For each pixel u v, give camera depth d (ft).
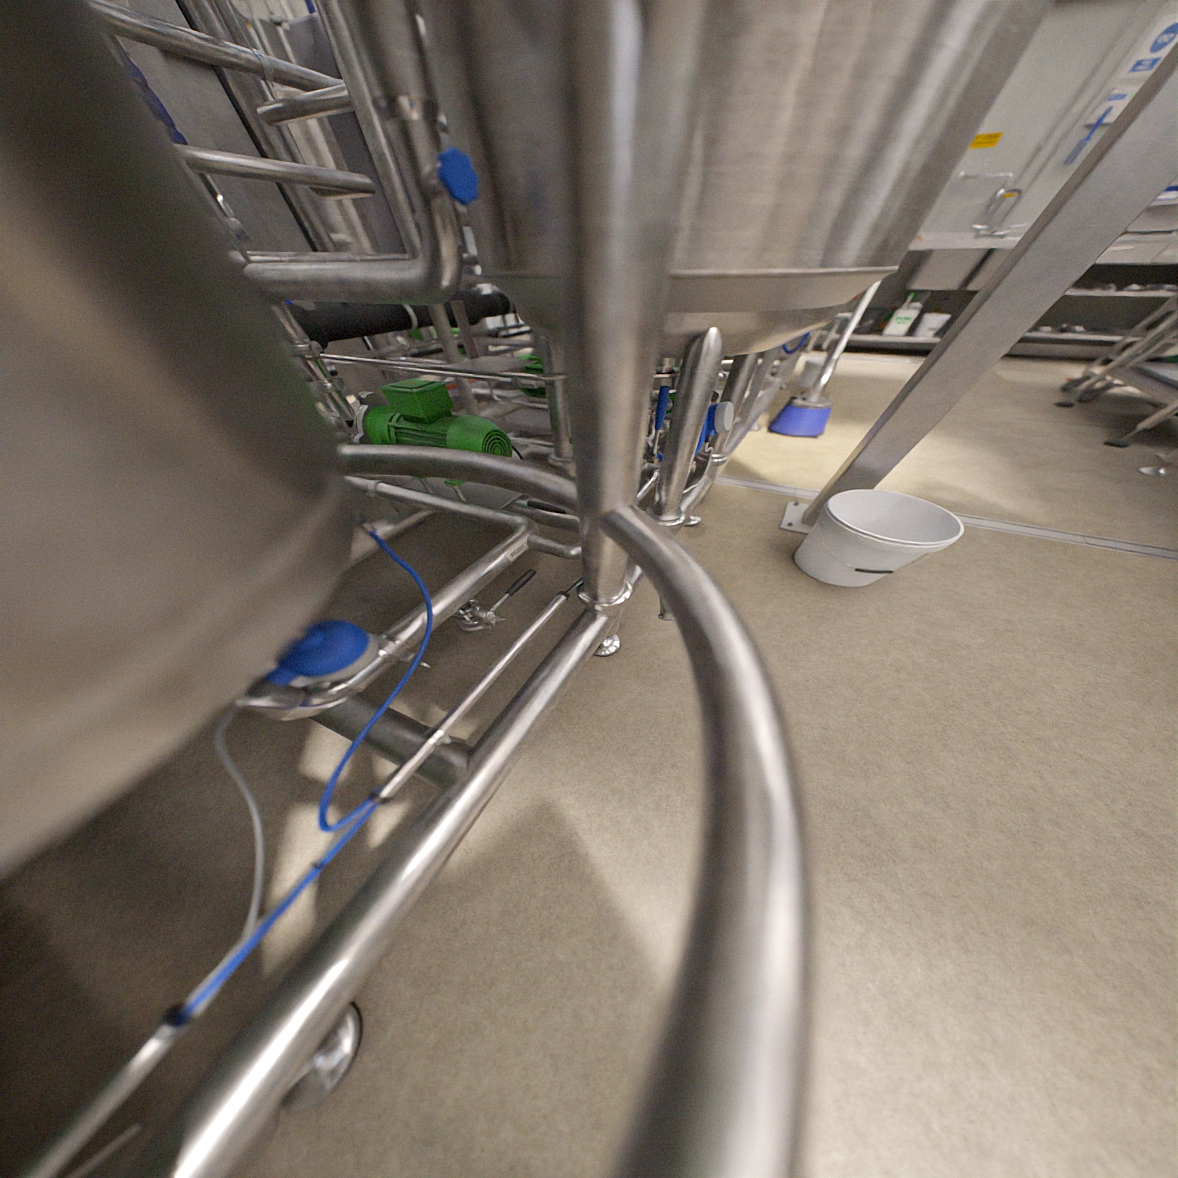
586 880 1.752
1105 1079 1.315
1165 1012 1.431
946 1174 1.182
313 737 2.295
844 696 2.477
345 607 3.165
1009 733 2.275
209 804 2.014
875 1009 1.443
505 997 1.475
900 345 11.901
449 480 2.761
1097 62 7.217
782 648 2.788
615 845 1.856
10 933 1.630
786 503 4.449
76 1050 1.385
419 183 1.191
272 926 1.640
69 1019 1.442
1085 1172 1.182
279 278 1.764
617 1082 1.320
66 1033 1.416
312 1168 1.199
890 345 11.997
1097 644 2.790
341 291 1.682
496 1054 1.369
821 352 11.593
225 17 2.768
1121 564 3.511
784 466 5.247
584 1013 1.442
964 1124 1.250
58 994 1.492
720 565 3.555
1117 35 6.949
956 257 8.948
